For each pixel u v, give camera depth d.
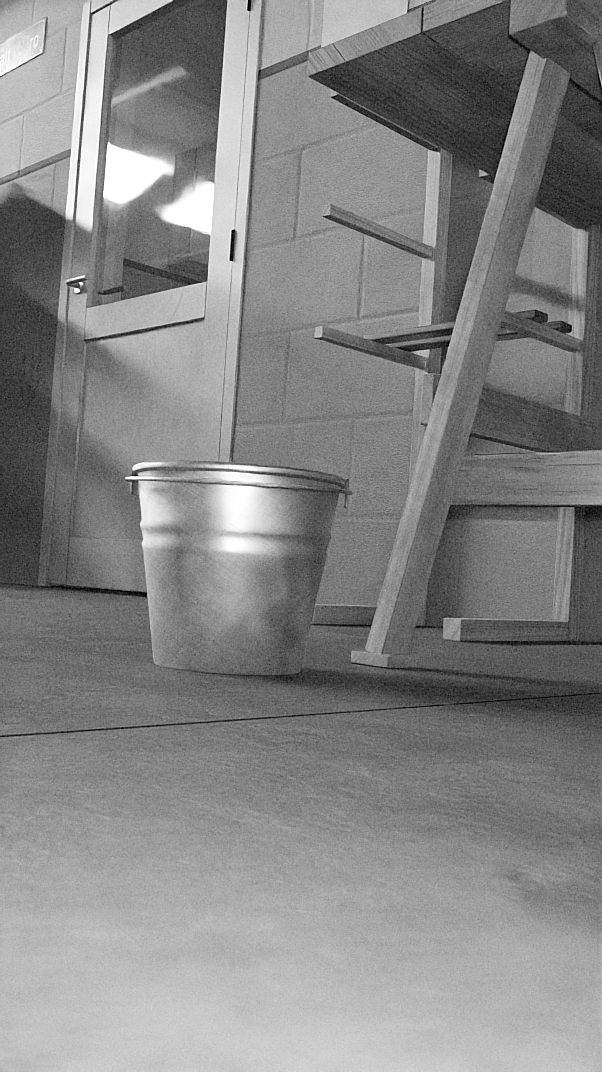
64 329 3.646
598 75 1.184
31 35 3.965
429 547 1.258
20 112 3.984
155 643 1.101
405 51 1.302
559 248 2.304
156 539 1.081
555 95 1.178
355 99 1.444
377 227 2.343
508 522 2.346
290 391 2.855
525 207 1.198
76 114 3.696
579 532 2.191
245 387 2.982
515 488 1.202
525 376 2.342
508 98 1.410
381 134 2.692
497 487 1.219
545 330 2.100
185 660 1.066
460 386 1.211
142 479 1.065
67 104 3.754
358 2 2.779
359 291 2.706
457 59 1.313
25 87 3.973
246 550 1.043
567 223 2.189
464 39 1.262
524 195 1.191
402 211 2.625
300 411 2.823
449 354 1.217
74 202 3.663
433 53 1.302
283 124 2.952
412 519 1.237
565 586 2.179
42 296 3.771
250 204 3.025
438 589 2.466
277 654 1.075
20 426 3.809
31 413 3.764
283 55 2.974
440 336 2.257
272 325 2.923
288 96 2.947
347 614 2.285
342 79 1.388
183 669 1.069
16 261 3.917
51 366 3.695
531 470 1.189
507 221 1.184
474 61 1.315
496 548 2.363
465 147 1.581
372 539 2.617
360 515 2.650
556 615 2.189
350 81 1.392
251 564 1.047
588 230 2.200
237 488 1.037
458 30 1.242
